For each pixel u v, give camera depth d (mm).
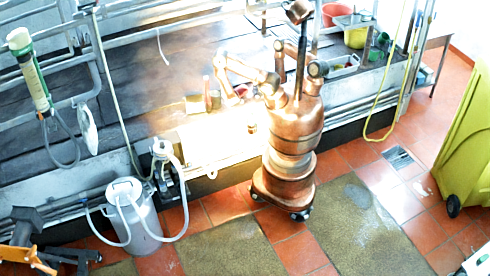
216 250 2835
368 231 2905
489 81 2301
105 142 2603
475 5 4141
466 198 2707
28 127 2711
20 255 1875
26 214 2006
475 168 2582
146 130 2680
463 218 2920
